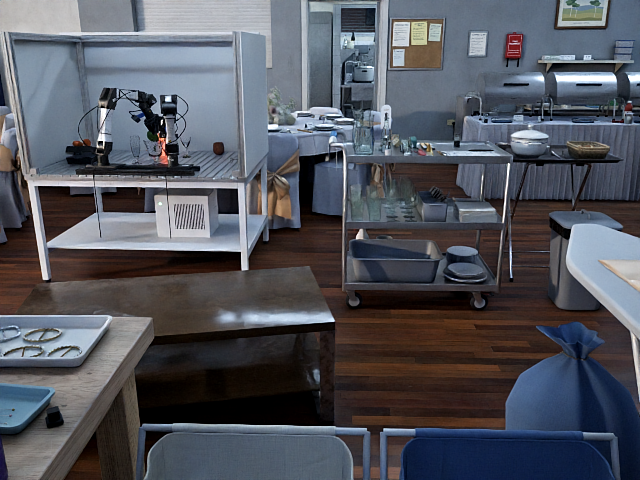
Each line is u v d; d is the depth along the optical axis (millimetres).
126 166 3588
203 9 7634
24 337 1139
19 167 4809
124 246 3673
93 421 949
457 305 3375
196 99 4207
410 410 2387
